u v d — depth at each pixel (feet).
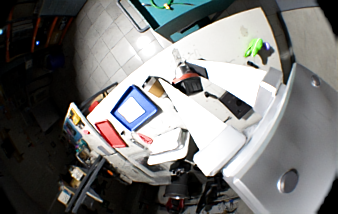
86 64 4.290
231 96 1.277
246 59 1.056
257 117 1.429
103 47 3.742
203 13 1.169
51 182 4.025
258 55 0.968
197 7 0.859
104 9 2.752
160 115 1.767
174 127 1.845
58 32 2.744
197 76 0.298
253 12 0.665
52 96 6.580
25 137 3.277
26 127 3.682
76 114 2.372
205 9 1.007
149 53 3.672
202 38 1.072
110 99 1.798
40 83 4.488
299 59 1.564
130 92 1.634
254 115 1.425
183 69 0.318
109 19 3.032
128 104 1.754
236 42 0.984
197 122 0.176
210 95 1.433
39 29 1.573
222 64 0.240
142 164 2.755
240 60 1.088
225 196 6.152
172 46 1.196
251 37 0.879
